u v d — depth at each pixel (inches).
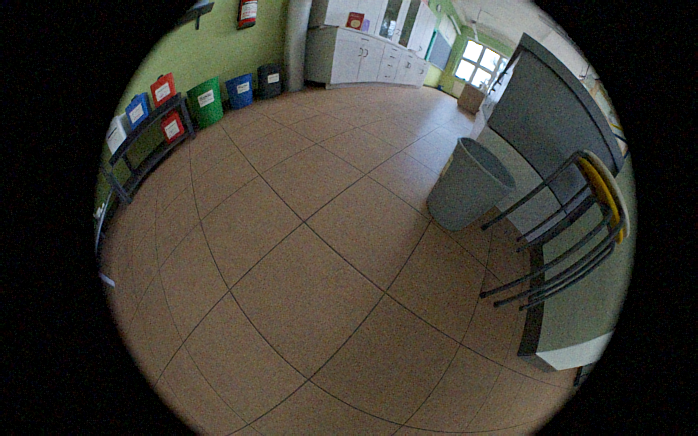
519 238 20.41
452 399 7.60
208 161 19.51
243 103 34.32
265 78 33.50
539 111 10.19
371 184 22.39
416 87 104.39
